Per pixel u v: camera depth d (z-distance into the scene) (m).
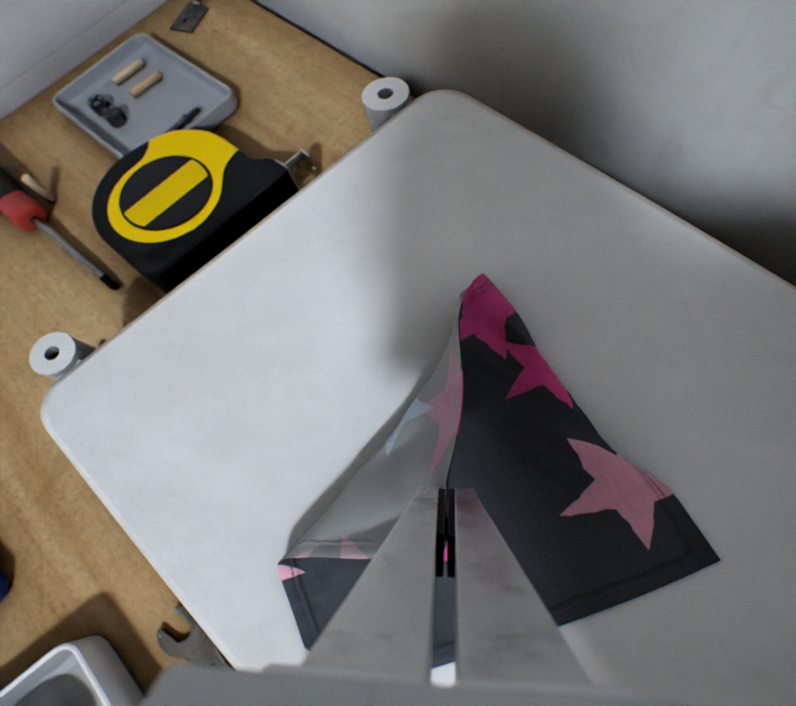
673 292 0.255
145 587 0.327
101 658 0.300
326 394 0.265
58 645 0.294
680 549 0.218
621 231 0.269
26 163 0.461
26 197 0.420
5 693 0.291
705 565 0.215
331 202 0.302
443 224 0.286
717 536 0.219
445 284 0.275
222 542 0.249
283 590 0.238
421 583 0.121
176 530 0.254
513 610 0.111
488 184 0.290
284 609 0.235
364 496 0.220
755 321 0.245
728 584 0.213
